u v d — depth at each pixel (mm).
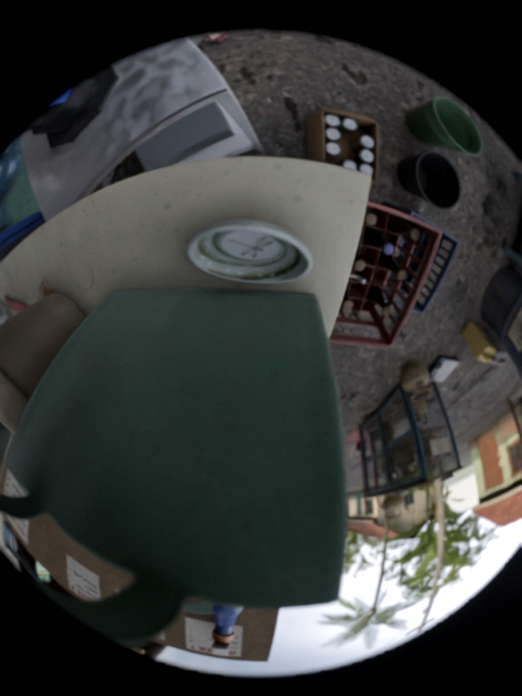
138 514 66
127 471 83
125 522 59
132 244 164
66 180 147
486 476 2441
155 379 123
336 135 384
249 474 88
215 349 141
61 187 153
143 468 86
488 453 2760
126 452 91
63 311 195
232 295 190
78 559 119
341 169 104
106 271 186
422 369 1208
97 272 187
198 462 92
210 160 108
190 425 106
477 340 857
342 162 474
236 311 173
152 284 201
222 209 141
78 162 129
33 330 140
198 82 70
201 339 150
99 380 120
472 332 911
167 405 113
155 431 102
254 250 149
